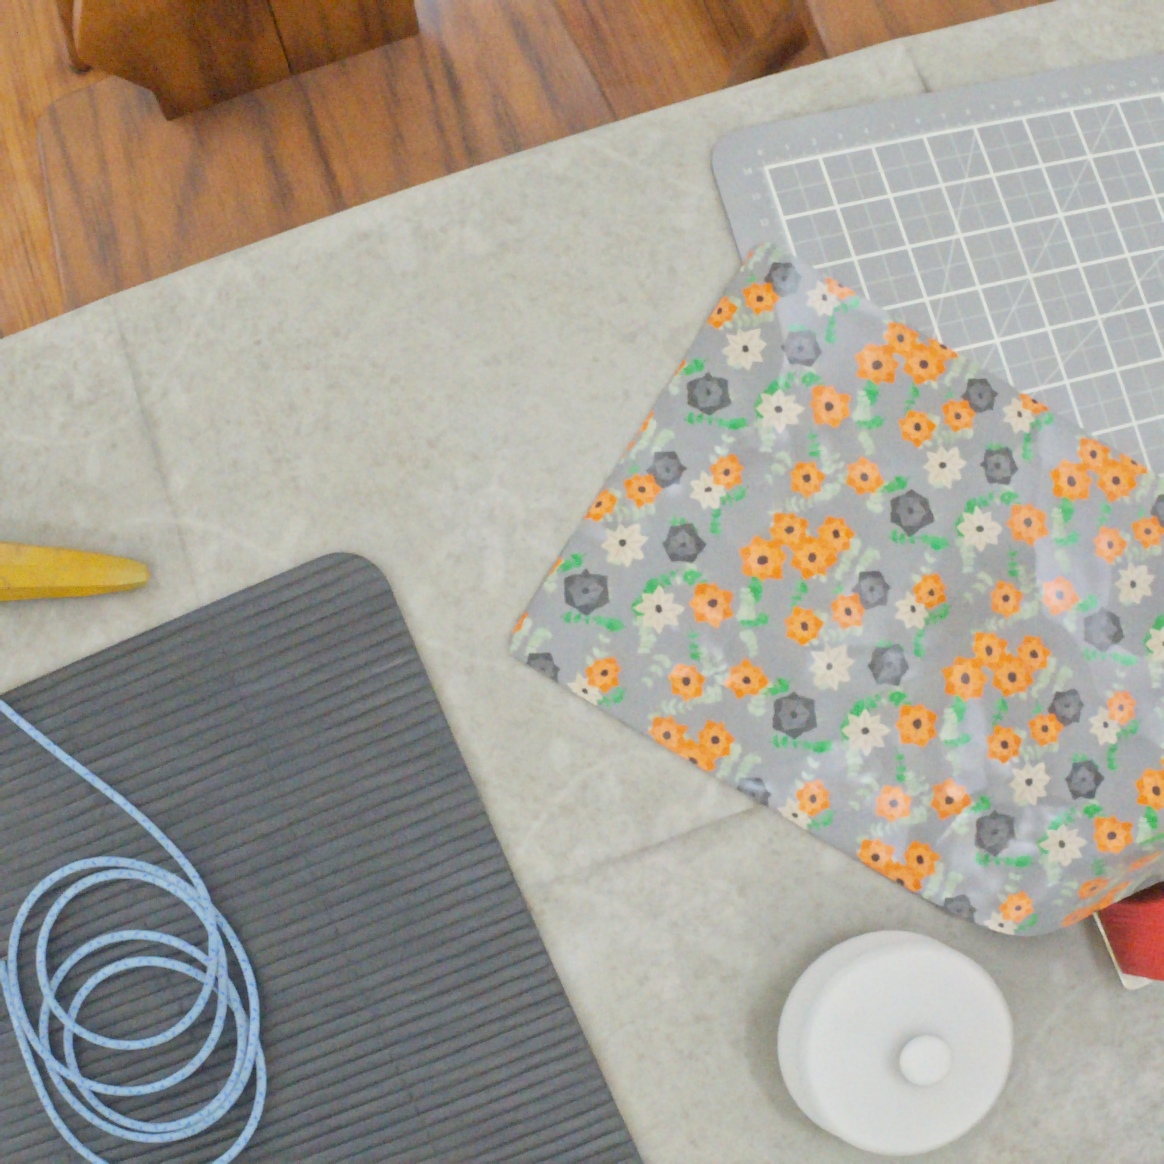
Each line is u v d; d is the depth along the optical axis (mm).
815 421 657
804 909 623
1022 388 662
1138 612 645
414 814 626
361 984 612
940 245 674
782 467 654
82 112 1001
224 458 656
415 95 1003
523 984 613
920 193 679
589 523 650
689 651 641
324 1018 610
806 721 636
